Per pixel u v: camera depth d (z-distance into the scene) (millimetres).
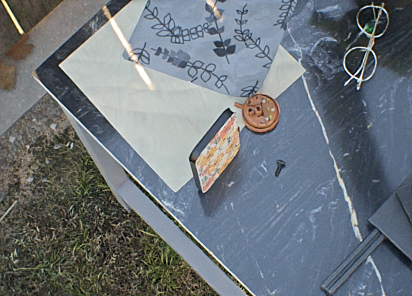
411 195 1287
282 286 1302
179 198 1350
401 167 1343
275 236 1324
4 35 2195
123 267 2132
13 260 2166
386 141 1356
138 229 2152
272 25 1420
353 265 1284
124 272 2143
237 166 1358
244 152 1364
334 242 1316
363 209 1328
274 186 1346
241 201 1343
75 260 2147
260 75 1393
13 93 2294
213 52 1412
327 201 1335
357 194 1335
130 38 1427
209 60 1408
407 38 1402
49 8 2266
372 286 1294
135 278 2126
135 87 1404
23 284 2145
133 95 1400
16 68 2313
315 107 1378
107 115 1393
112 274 2139
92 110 1398
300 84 1390
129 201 1968
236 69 1401
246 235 1327
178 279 2126
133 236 2168
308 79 1392
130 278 2131
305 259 1312
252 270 1312
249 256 1318
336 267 1306
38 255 2164
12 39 2237
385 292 1290
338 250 1313
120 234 2153
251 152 1363
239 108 1384
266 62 1401
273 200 1340
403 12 1415
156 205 2175
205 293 2106
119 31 1433
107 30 1435
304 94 1385
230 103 1387
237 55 1408
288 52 1407
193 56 1412
